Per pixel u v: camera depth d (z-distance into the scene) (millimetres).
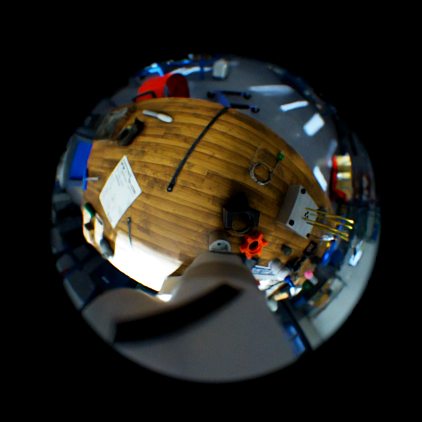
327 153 852
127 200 181
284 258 277
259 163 181
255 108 614
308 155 911
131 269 246
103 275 527
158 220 205
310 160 938
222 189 198
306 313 1003
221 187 196
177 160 172
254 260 244
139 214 196
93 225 182
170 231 214
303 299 1328
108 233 200
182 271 252
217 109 135
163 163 170
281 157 172
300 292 1823
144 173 171
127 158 150
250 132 161
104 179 150
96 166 125
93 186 143
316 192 216
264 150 176
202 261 69
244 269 61
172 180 181
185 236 221
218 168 185
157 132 143
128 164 155
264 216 222
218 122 150
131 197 181
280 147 172
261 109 685
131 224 201
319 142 788
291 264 258
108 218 186
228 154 177
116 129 91
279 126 778
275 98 538
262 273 281
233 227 223
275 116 715
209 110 136
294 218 182
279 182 200
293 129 771
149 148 154
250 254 220
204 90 533
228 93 521
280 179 198
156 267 244
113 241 209
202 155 174
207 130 156
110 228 196
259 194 206
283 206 210
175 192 191
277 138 164
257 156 180
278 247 256
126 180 167
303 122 676
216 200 203
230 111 139
